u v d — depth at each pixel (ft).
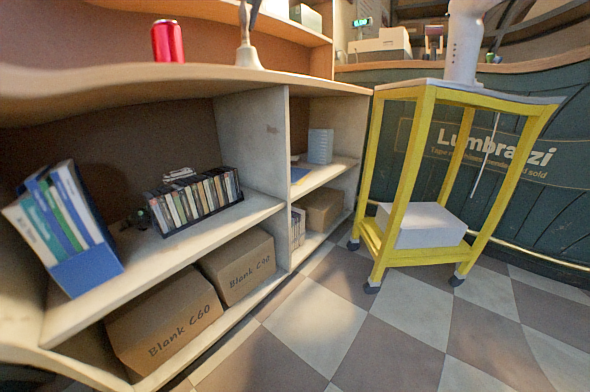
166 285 1.770
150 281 1.105
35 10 0.873
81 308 0.879
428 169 2.980
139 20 1.268
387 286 2.577
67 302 0.899
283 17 1.912
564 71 1.474
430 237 2.128
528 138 1.291
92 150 1.415
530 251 2.086
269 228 2.413
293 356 1.872
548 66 1.487
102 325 1.591
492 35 3.869
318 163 3.155
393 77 2.726
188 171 1.880
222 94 1.873
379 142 3.363
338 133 3.411
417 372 1.578
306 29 2.240
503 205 1.673
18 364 1.270
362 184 2.649
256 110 1.734
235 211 1.832
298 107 3.329
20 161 1.002
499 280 2.350
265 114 1.682
